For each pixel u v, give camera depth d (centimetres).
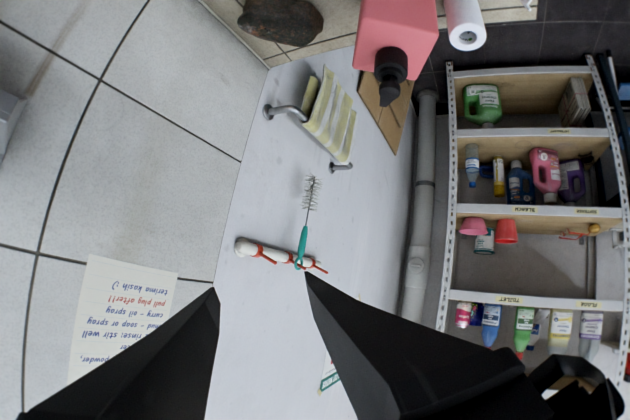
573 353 95.7
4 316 17.0
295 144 60.0
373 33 24.1
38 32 18.2
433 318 138.8
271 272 54.2
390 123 115.6
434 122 158.7
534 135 102.0
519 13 26.9
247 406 47.5
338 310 7.6
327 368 76.5
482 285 131.0
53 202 22.0
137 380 5.1
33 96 19.2
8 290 17.7
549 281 113.2
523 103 130.7
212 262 40.8
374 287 109.7
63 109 22.1
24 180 19.4
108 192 27.3
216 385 41.3
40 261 20.7
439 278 143.8
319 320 9.5
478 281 132.7
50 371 20.0
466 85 131.8
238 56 43.3
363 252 96.9
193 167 37.5
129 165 29.4
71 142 23.4
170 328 7.6
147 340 6.9
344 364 7.3
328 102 56.2
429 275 147.1
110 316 26.9
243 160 47.0
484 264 133.6
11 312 17.6
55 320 21.5
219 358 42.3
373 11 23.1
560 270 111.6
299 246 54.6
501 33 105.2
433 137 155.8
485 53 120.5
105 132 26.5
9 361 16.6
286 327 58.7
